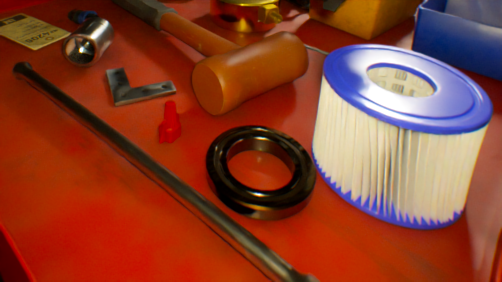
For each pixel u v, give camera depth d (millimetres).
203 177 307
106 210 278
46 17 556
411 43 533
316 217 281
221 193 280
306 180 292
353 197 292
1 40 491
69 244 257
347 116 278
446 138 253
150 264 247
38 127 351
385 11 528
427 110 265
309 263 252
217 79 348
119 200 286
